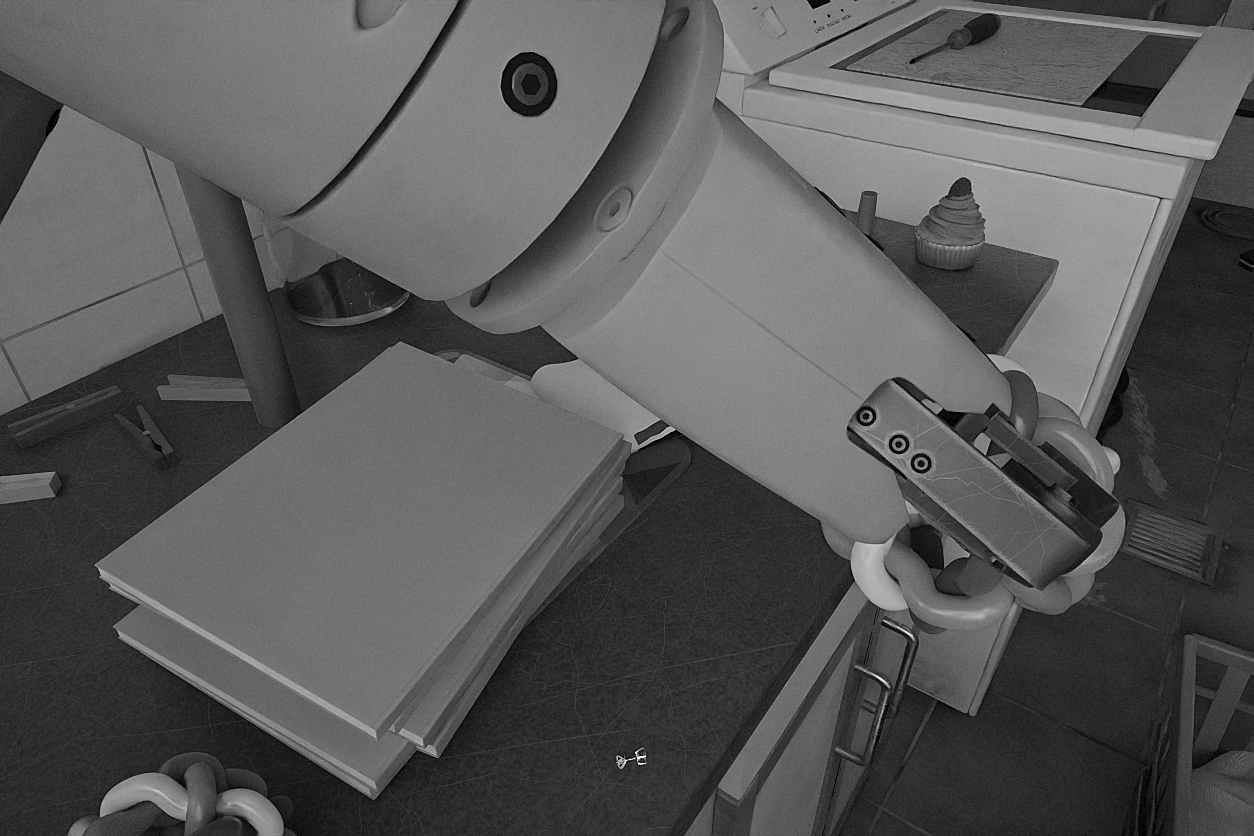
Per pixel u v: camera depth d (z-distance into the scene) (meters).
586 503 0.501
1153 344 2.314
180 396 0.660
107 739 0.426
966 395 0.168
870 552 0.256
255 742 0.423
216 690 0.411
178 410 0.652
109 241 0.678
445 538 0.446
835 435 0.160
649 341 0.139
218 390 0.656
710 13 0.142
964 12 1.319
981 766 1.328
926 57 1.105
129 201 0.680
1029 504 0.153
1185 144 0.840
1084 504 0.217
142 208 0.690
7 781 0.408
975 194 0.962
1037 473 0.189
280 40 0.105
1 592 0.505
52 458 0.606
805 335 0.146
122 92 0.110
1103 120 0.886
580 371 0.653
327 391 0.670
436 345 0.724
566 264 0.141
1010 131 0.922
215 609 0.399
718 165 0.132
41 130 0.168
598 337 0.139
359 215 0.127
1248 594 1.601
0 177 0.159
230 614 0.398
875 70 1.058
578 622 0.482
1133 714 1.398
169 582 0.408
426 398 0.532
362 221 0.128
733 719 0.431
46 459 0.605
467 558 0.437
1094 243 0.914
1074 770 1.321
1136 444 1.966
